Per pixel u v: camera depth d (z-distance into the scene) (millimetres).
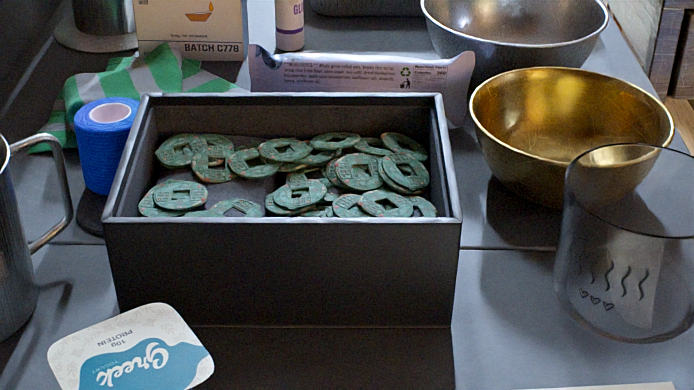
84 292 520
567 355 478
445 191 480
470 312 507
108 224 450
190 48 758
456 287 525
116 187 472
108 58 774
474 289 523
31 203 593
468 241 561
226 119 551
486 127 621
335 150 539
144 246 458
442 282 473
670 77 1002
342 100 546
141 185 513
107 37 793
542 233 568
